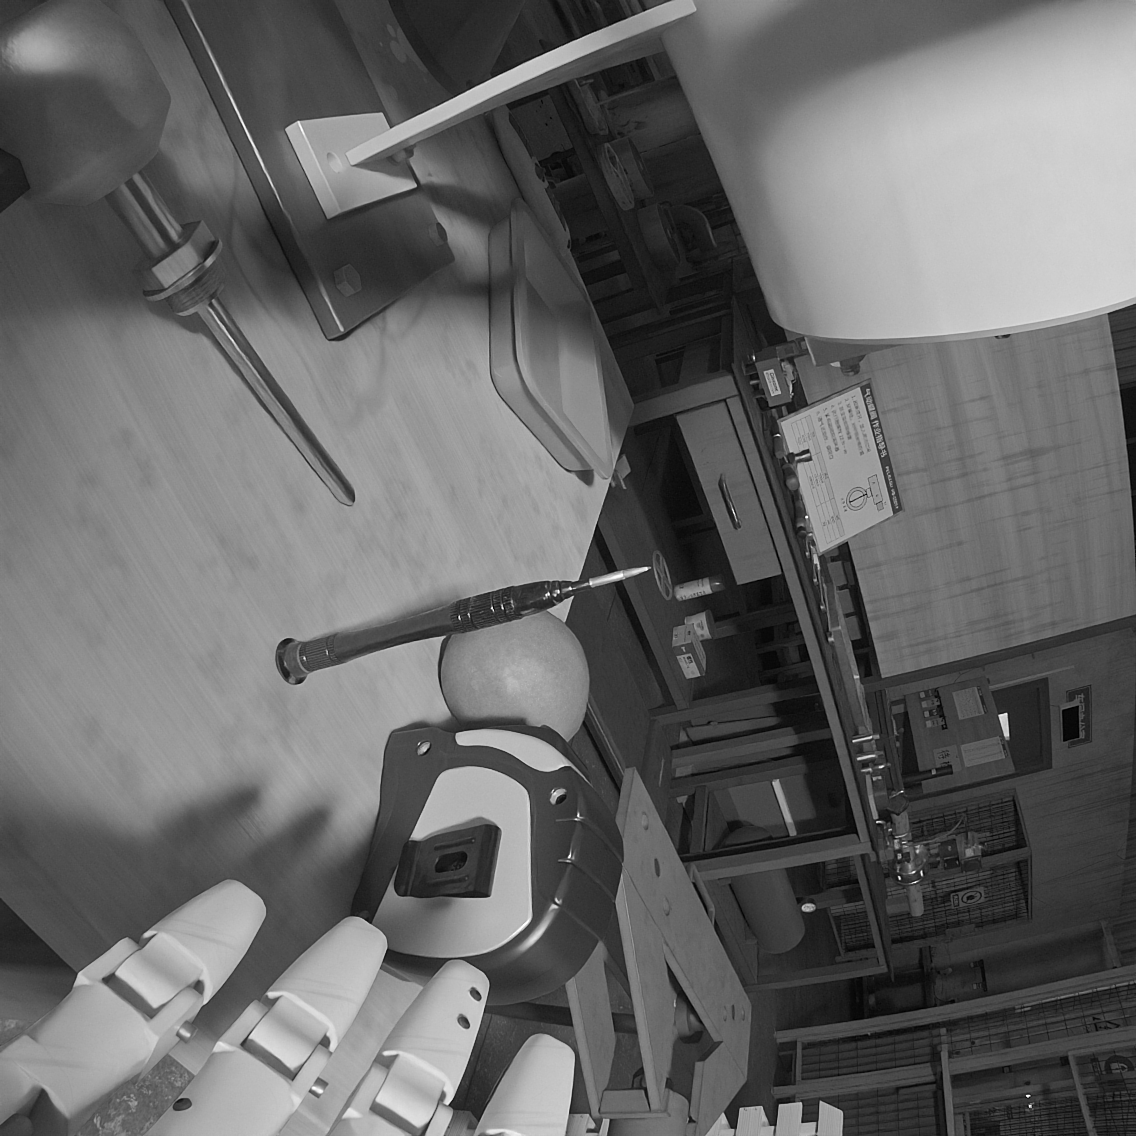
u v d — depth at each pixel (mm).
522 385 489
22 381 187
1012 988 6887
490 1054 1669
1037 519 2462
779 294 334
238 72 286
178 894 204
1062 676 5577
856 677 2627
